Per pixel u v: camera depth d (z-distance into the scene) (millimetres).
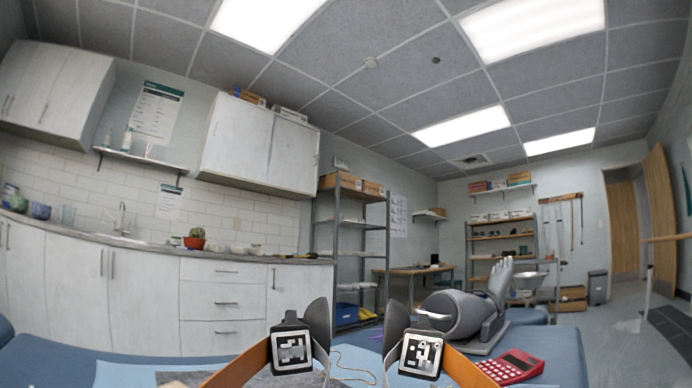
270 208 2341
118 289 920
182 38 1403
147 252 1090
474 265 4005
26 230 525
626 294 1820
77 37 940
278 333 95
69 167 1089
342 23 1428
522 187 3474
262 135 2063
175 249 1197
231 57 1706
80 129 993
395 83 2050
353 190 2650
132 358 267
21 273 442
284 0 1217
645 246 2226
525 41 1273
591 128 2076
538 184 3362
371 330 676
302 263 1780
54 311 572
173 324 1100
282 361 90
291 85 2126
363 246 3088
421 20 1340
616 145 2252
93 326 743
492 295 547
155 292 1075
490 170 4022
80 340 648
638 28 554
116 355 249
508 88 1858
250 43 1569
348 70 1918
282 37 1538
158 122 1692
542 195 3282
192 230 1581
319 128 2936
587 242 2534
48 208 722
